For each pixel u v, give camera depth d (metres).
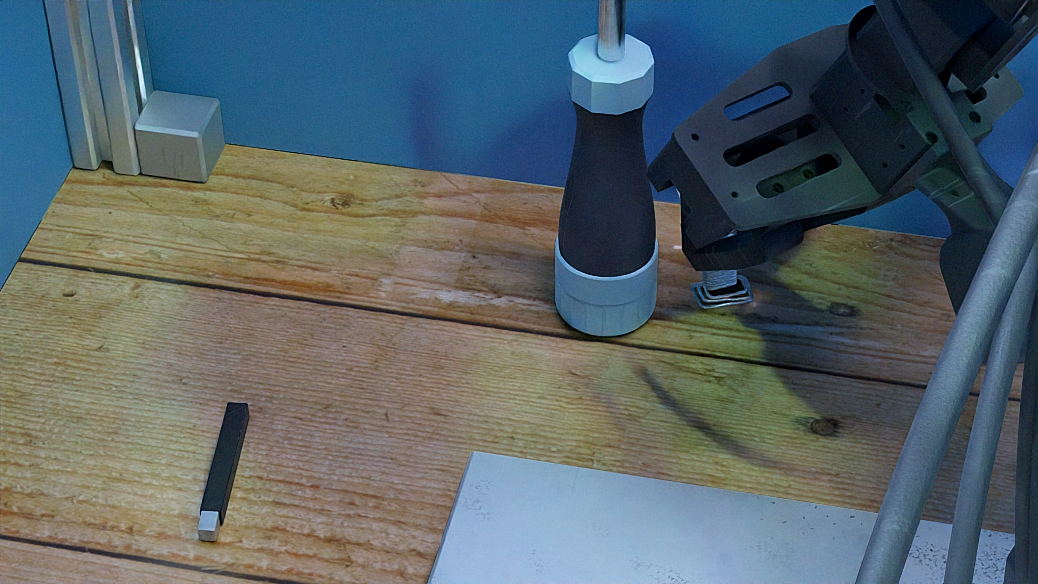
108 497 0.839
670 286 0.921
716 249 0.858
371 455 0.853
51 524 0.830
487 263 0.933
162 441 0.860
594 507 0.814
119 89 0.946
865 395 0.874
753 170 0.783
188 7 0.948
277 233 0.949
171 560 0.816
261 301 0.918
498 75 0.936
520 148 0.959
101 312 0.914
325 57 0.949
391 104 0.958
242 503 0.836
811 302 0.913
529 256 0.936
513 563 0.795
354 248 0.941
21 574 0.812
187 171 0.970
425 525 0.827
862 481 0.841
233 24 0.949
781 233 0.826
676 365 0.887
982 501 0.415
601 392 0.877
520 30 0.918
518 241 0.943
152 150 0.966
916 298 0.914
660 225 0.950
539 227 0.950
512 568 0.793
